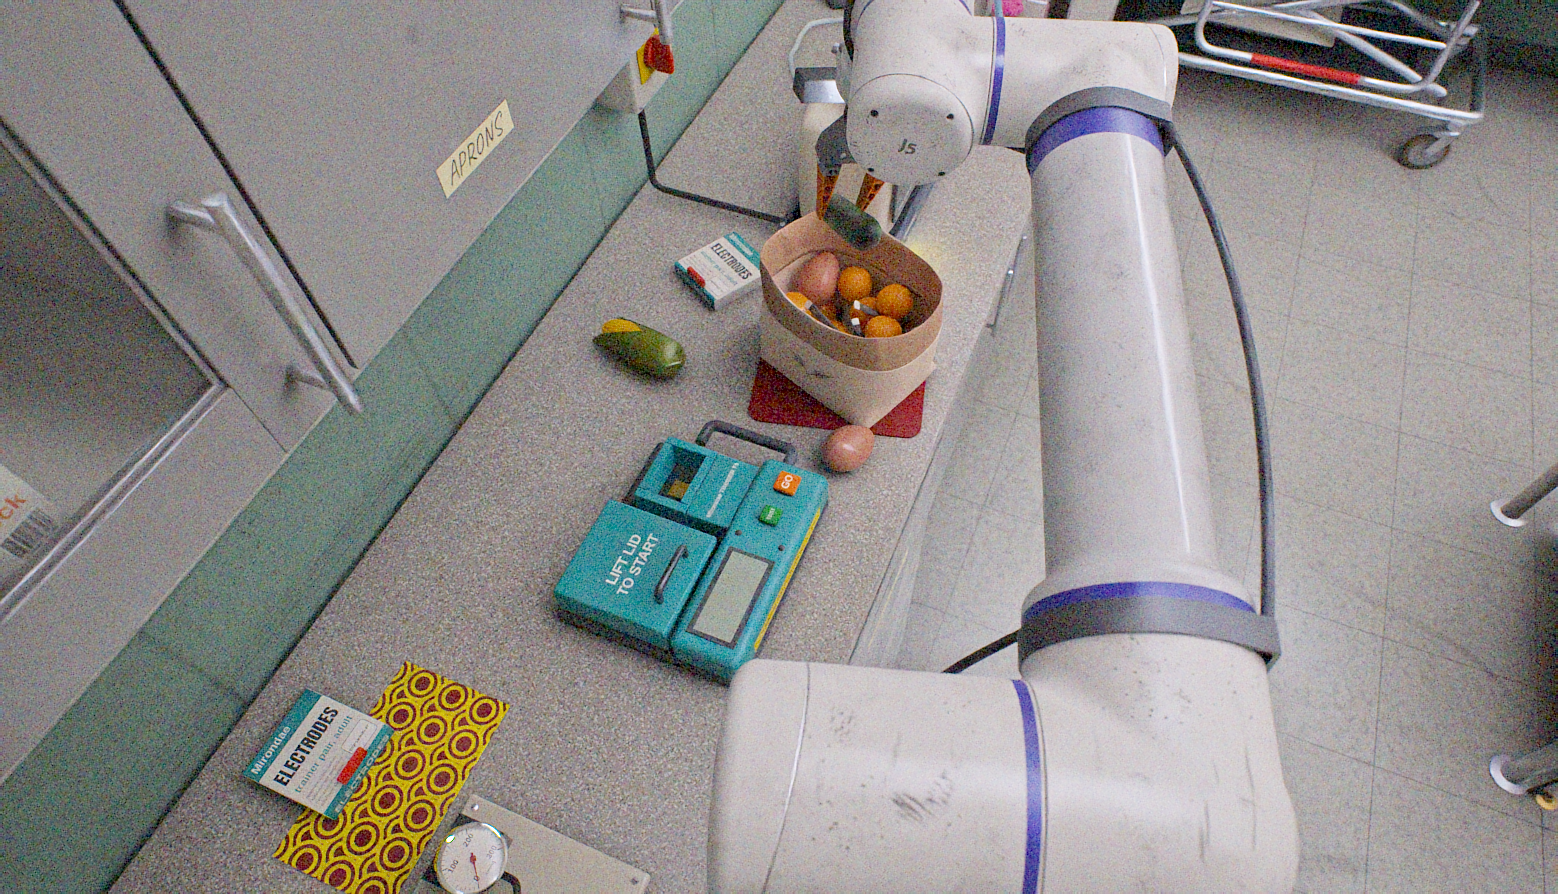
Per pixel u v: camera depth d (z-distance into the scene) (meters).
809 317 1.200
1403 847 1.864
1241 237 2.822
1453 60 3.146
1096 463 0.552
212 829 1.035
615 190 1.566
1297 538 2.250
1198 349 2.580
